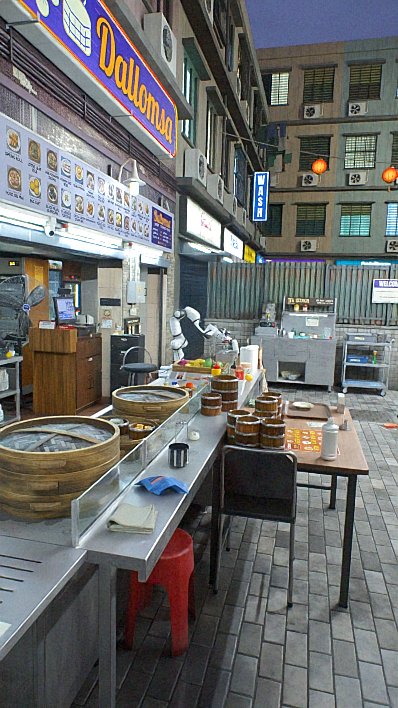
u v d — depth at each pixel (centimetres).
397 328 770.8
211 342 850.4
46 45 391.5
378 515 336.2
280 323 814.9
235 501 248.6
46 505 146.6
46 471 147.2
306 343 747.7
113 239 550.9
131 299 626.8
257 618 226.2
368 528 317.3
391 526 321.0
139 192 655.2
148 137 620.2
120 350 598.5
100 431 176.6
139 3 618.6
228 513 240.4
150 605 232.7
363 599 242.8
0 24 354.5
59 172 422.7
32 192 384.0
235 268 835.6
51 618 149.2
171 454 194.9
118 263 612.4
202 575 259.4
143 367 477.0
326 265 792.5
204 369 382.9
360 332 787.7
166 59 648.6
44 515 149.0
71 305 590.9
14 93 374.2
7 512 151.9
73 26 412.3
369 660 202.1
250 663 198.7
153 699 180.0
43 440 159.9
